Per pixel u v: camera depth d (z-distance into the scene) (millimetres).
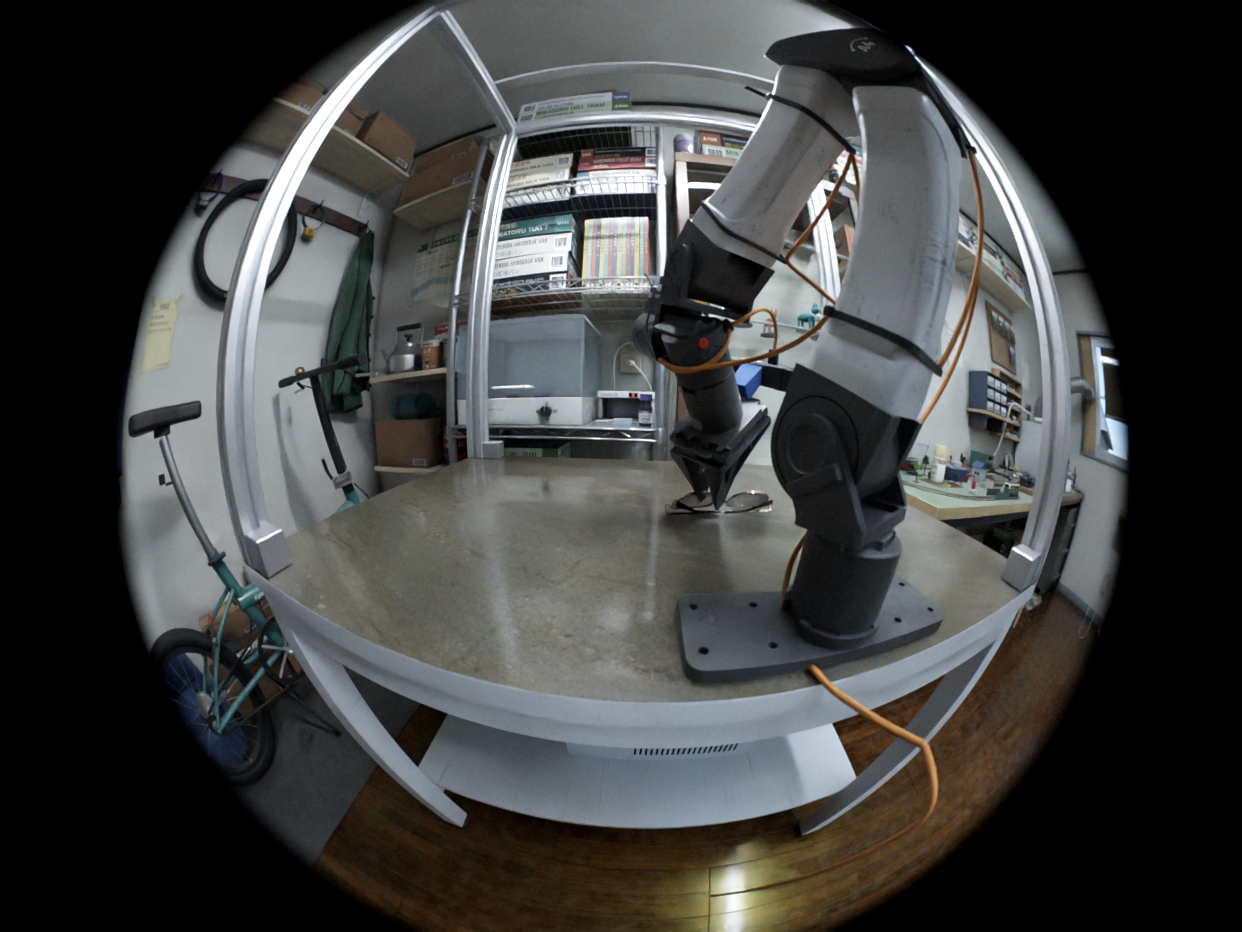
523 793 335
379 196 806
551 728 146
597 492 459
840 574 130
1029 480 513
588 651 157
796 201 150
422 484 463
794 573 234
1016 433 807
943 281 72
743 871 217
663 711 124
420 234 993
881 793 283
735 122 451
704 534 319
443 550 258
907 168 53
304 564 182
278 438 665
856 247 102
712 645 149
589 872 254
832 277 553
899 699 577
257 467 158
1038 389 713
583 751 434
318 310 745
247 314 114
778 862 214
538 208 756
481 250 587
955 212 50
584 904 158
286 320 599
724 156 590
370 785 314
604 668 145
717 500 352
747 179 152
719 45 315
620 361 1039
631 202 743
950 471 700
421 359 985
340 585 173
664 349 304
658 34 301
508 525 327
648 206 763
